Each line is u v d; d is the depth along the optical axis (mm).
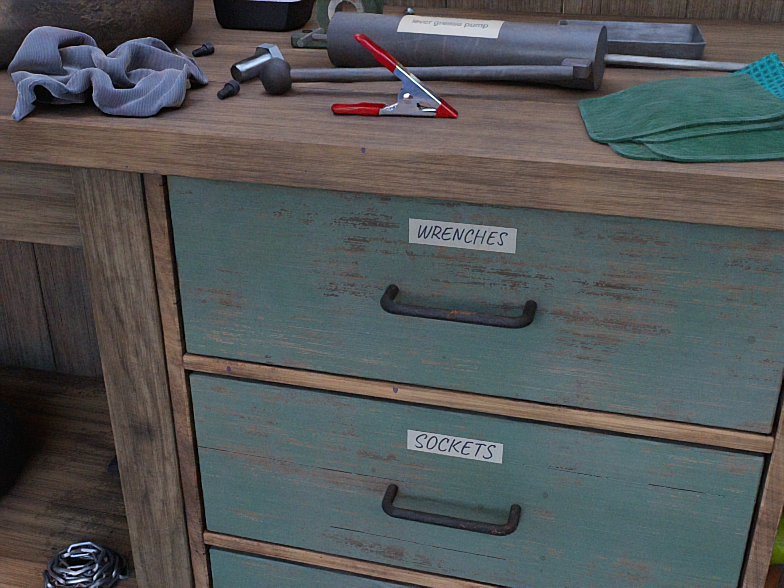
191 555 1011
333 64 935
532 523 873
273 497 945
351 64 924
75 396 1682
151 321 879
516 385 813
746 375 752
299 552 967
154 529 1001
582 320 769
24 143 783
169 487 968
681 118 694
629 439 808
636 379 780
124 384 922
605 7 1227
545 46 834
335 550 954
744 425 772
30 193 864
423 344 820
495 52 852
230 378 898
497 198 693
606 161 666
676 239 719
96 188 831
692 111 698
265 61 894
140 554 1024
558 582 896
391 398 852
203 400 914
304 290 828
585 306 763
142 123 757
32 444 1549
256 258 827
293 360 864
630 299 750
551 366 796
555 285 762
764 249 704
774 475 783
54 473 1478
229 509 969
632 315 756
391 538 927
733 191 646
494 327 794
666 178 654
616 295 752
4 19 891
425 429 859
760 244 703
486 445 848
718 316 737
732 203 649
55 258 1648
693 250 719
